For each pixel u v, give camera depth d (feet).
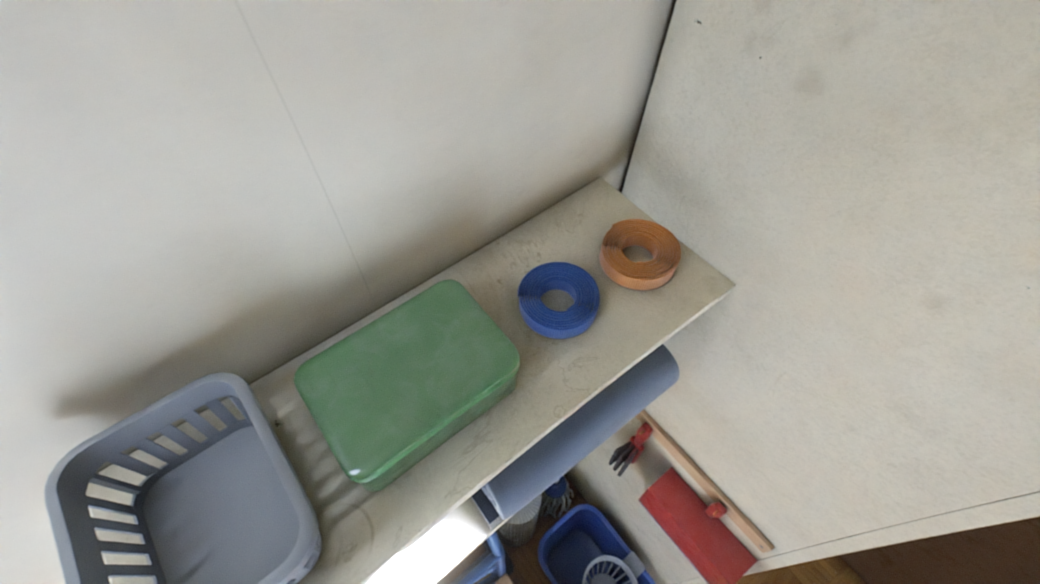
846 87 1.635
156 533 1.674
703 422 3.338
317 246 1.686
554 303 2.137
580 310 2.040
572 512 6.038
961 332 1.765
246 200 1.417
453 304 1.868
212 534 1.674
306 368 1.735
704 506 3.932
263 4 1.134
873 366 2.090
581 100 2.036
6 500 1.663
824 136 1.757
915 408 2.053
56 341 1.387
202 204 1.352
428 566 2.553
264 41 1.181
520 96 1.800
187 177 1.282
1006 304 1.624
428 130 1.639
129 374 1.596
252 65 1.198
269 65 1.219
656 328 2.070
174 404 1.598
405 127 1.574
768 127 1.892
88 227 1.234
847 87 1.633
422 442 1.645
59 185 1.144
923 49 1.453
